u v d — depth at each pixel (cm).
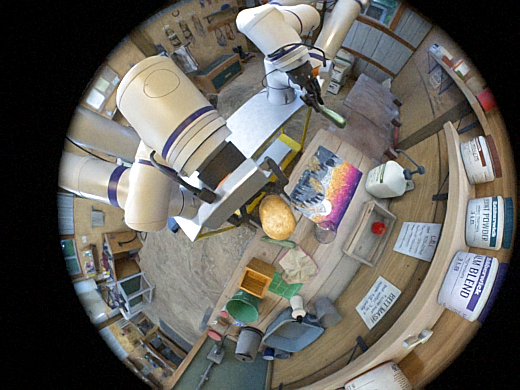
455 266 6.8
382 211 51.8
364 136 75.0
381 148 74.3
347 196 59.6
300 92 63.8
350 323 35.1
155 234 146.2
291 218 23.6
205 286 140.2
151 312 125.7
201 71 118.1
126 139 15.3
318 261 57.2
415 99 50.6
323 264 57.1
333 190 59.8
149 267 140.0
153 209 13.6
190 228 57.2
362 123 75.9
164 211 16.3
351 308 41.9
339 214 58.9
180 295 137.1
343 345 27.3
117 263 83.9
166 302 133.4
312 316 52.1
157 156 13.0
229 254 145.0
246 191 11.8
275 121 61.7
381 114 77.3
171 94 6.2
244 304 53.5
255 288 47.5
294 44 12.7
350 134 75.0
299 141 156.2
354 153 61.6
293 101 63.0
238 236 147.0
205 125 10.2
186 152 9.9
